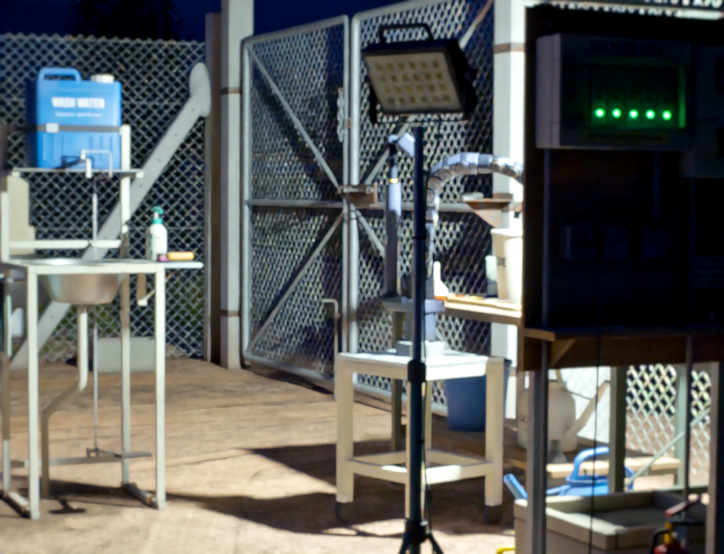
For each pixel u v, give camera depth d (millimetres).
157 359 5585
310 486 6086
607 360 3699
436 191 5277
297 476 6303
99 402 8431
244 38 9939
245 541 5121
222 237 10080
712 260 3803
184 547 5026
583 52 3503
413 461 3236
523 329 3604
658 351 3755
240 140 9968
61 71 5706
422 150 3203
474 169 5197
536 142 3575
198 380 9440
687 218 3767
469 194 6810
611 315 3696
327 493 5953
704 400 8677
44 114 5615
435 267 6093
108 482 6133
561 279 3636
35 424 5422
